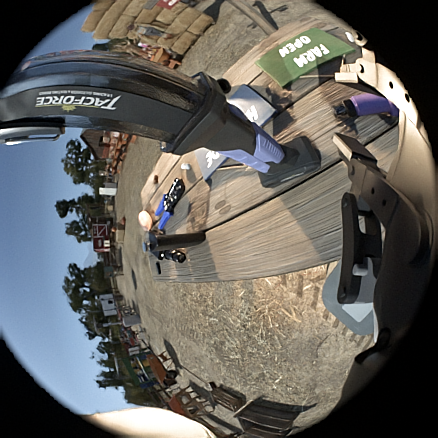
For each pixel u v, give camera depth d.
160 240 0.273
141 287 3.839
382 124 0.056
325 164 0.148
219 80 0.251
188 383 1.970
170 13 0.838
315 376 0.383
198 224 0.368
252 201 0.248
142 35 1.281
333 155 0.136
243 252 0.261
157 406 1.792
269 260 0.219
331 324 0.507
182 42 1.743
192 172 0.392
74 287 23.064
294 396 0.381
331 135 0.133
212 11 1.303
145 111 0.064
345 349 0.325
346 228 0.052
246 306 1.082
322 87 0.119
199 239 0.334
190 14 0.957
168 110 0.068
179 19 1.067
